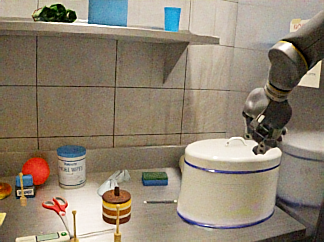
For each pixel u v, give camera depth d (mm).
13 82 1011
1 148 1046
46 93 1061
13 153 1043
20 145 1068
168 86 1220
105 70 1117
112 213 803
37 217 807
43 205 861
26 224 765
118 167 1200
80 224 796
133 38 967
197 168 814
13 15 959
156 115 1231
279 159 865
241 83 1203
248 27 1143
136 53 1143
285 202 955
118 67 1132
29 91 1038
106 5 869
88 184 1056
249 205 825
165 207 932
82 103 1115
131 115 1194
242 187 806
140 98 1190
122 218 813
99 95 1131
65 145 1129
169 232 793
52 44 1029
